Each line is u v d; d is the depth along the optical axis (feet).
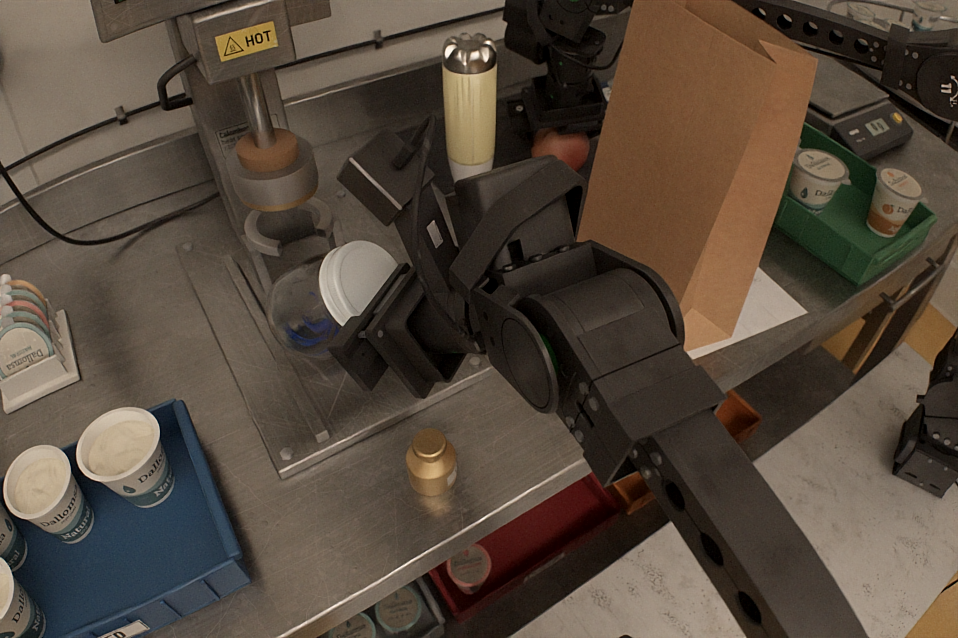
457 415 2.091
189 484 1.910
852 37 1.772
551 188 1.081
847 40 1.790
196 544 1.782
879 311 4.925
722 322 2.246
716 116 1.675
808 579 0.783
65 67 2.455
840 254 2.497
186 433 1.860
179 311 2.422
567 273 1.129
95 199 2.738
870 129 3.105
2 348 2.045
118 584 1.691
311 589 1.715
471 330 1.311
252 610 1.675
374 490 1.911
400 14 3.204
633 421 0.852
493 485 1.919
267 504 1.884
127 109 2.772
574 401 0.977
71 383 2.188
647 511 3.956
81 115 2.655
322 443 1.966
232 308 2.363
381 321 1.340
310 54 3.091
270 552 1.785
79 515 1.716
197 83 2.005
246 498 1.897
